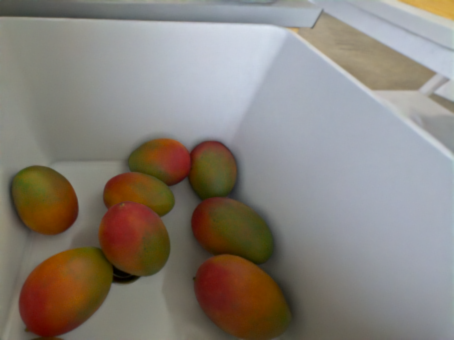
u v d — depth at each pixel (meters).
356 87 0.247
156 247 0.337
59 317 0.288
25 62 0.385
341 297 0.258
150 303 0.376
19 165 0.414
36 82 0.412
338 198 0.264
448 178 0.178
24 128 0.440
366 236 0.234
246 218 0.361
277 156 0.364
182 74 0.412
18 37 0.356
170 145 0.461
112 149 0.544
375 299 0.224
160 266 0.360
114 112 0.466
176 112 0.473
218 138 0.531
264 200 0.393
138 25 0.351
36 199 0.357
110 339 0.344
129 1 0.346
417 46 0.596
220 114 0.482
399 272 0.206
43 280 0.303
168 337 0.348
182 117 0.483
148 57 0.387
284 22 0.375
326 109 0.282
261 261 0.354
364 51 2.506
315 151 0.296
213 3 0.356
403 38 0.625
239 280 0.303
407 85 2.039
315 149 0.296
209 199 0.419
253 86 0.425
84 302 0.303
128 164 0.517
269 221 0.379
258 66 0.402
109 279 0.343
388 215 0.216
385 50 2.547
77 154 0.551
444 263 0.179
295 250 0.324
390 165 0.215
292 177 0.333
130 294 0.384
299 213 0.319
